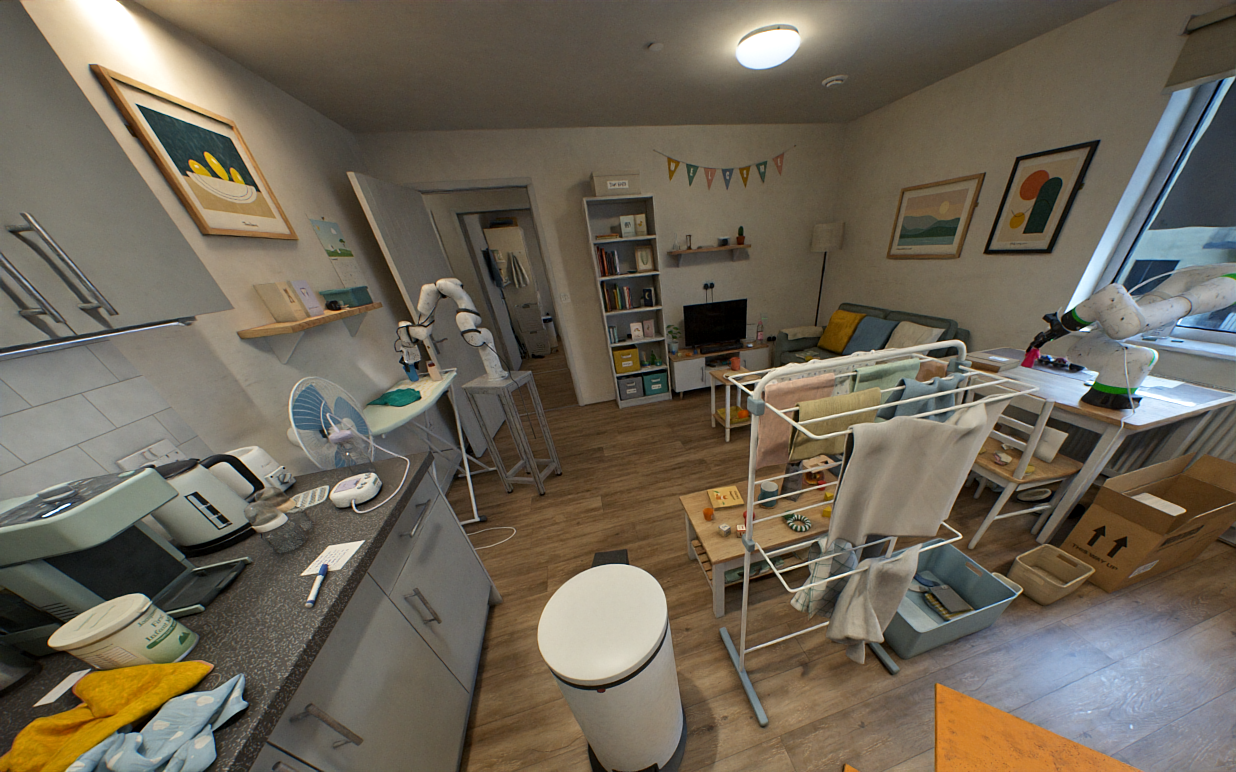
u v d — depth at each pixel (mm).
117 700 579
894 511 773
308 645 674
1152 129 1734
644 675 862
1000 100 2267
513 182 2928
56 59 708
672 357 3787
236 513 952
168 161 1199
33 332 602
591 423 3651
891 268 3289
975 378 1675
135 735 501
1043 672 1352
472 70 1877
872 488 712
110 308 679
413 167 2727
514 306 5938
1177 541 1495
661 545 2083
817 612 1168
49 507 616
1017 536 1934
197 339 1182
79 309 666
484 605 1603
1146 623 1479
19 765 511
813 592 1036
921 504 787
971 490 2291
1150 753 1128
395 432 2247
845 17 1706
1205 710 1211
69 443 833
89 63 1039
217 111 1450
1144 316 1358
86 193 713
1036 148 2156
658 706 983
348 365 1934
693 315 3754
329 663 753
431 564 1240
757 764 1183
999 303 2527
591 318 3651
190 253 895
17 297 592
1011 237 2365
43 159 659
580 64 1921
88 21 1058
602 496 2546
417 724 983
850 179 3502
